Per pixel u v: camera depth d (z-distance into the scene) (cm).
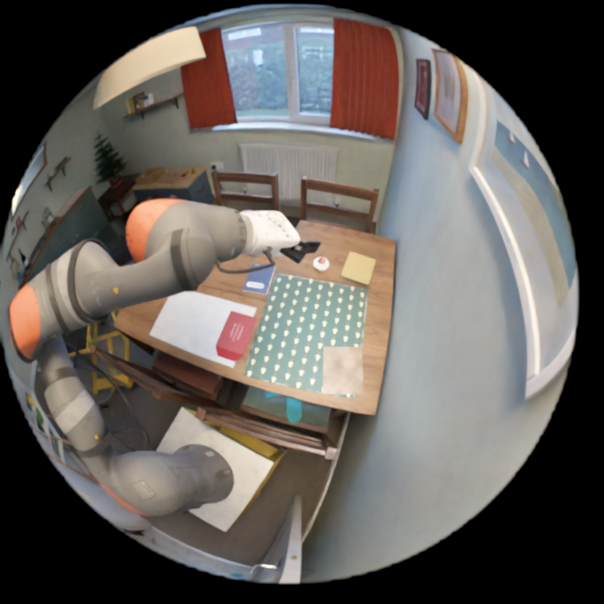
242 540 90.0
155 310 101.8
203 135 197.9
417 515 21.9
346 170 197.5
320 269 105.5
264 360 88.5
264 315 98.5
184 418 74.5
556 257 10.9
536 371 12.5
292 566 23.5
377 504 40.8
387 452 54.0
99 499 60.7
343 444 119.4
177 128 192.7
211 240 35.3
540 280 15.3
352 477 74.5
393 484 39.9
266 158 199.1
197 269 34.0
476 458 18.2
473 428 23.3
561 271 9.7
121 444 126.3
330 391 80.8
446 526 10.1
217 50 104.1
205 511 54.3
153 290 31.6
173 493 30.5
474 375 29.1
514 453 9.5
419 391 50.1
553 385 7.6
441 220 57.7
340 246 116.3
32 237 134.5
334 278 106.5
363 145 171.1
